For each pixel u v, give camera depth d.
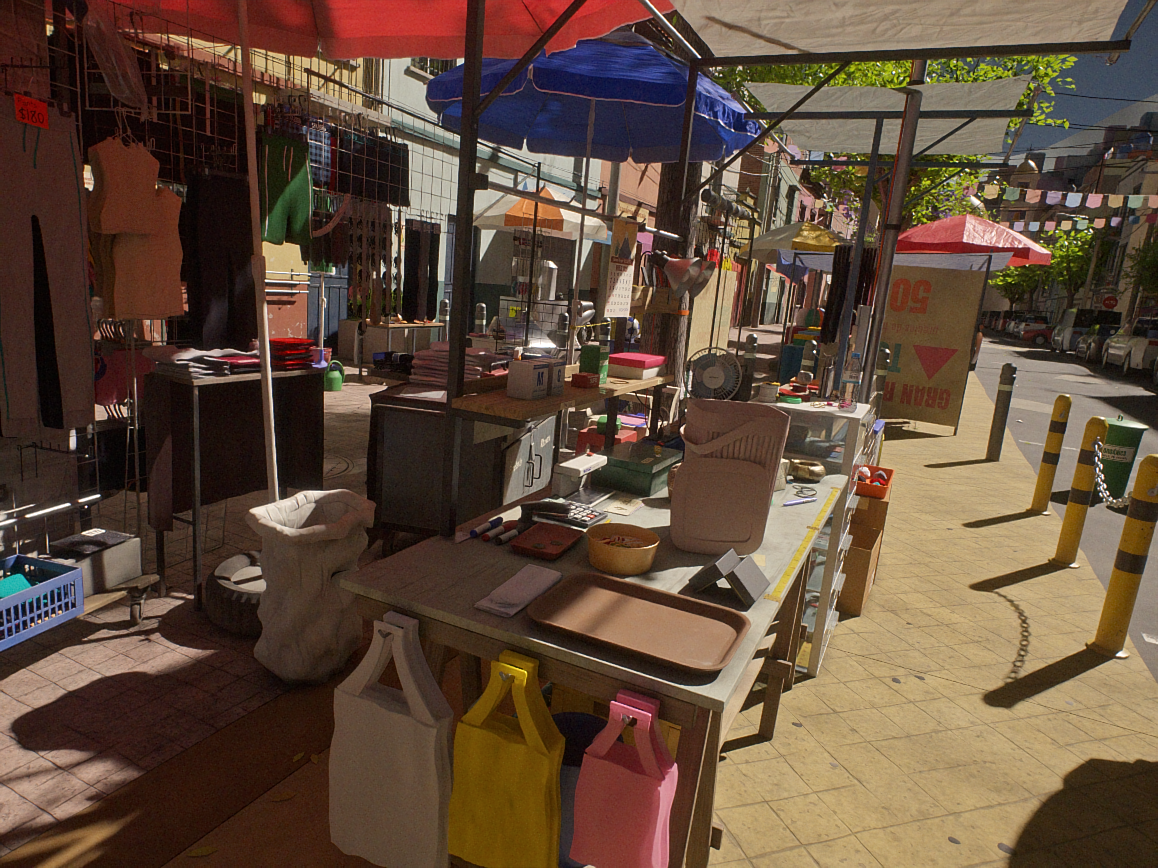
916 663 2.829
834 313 3.061
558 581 1.382
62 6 2.261
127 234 2.536
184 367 2.542
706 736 1.265
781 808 1.958
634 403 5.485
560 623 1.213
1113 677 2.860
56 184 2.180
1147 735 2.472
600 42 3.815
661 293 2.434
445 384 3.523
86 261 2.313
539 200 1.619
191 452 2.601
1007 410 6.825
